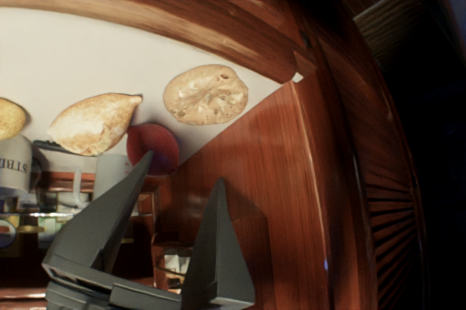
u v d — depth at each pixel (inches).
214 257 4.14
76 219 3.24
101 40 5.46
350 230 9.56
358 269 9.32
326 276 7.05
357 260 9.42
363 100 14.98
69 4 2.92
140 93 8.59
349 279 8.76
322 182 8.78
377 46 41.45
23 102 7.10
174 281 17.26
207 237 4.91
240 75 8.22
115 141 9.02
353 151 9.91
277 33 6.52
